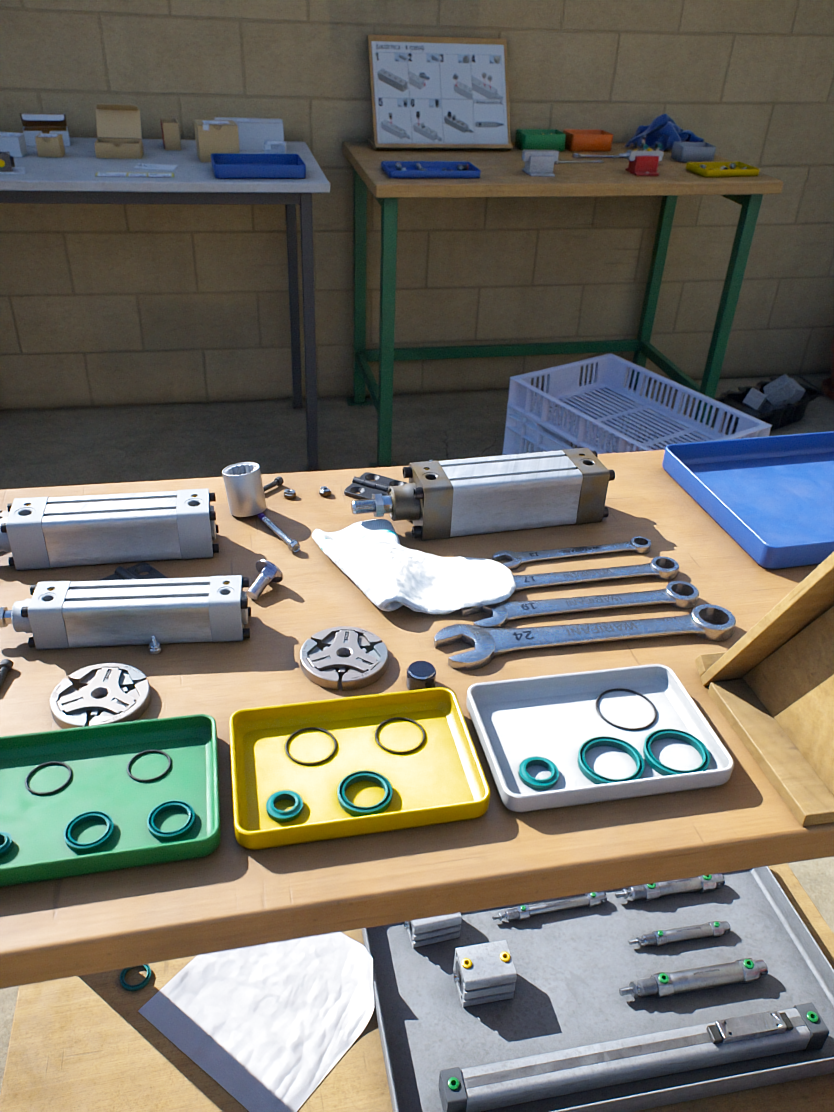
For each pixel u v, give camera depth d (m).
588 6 2.943
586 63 3.031
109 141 2.643
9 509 0.907
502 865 0.632
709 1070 1.187
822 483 1.116
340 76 2.903
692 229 3.411
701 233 3.427
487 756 0.702
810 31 3.125
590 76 3.054
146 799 0.663
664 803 0.685
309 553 0.949
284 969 1.279
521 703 0.764
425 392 3.544
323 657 0.794
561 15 2.940
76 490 1.038
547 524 1.006
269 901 0.601
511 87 3.022
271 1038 1.200
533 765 0.705
